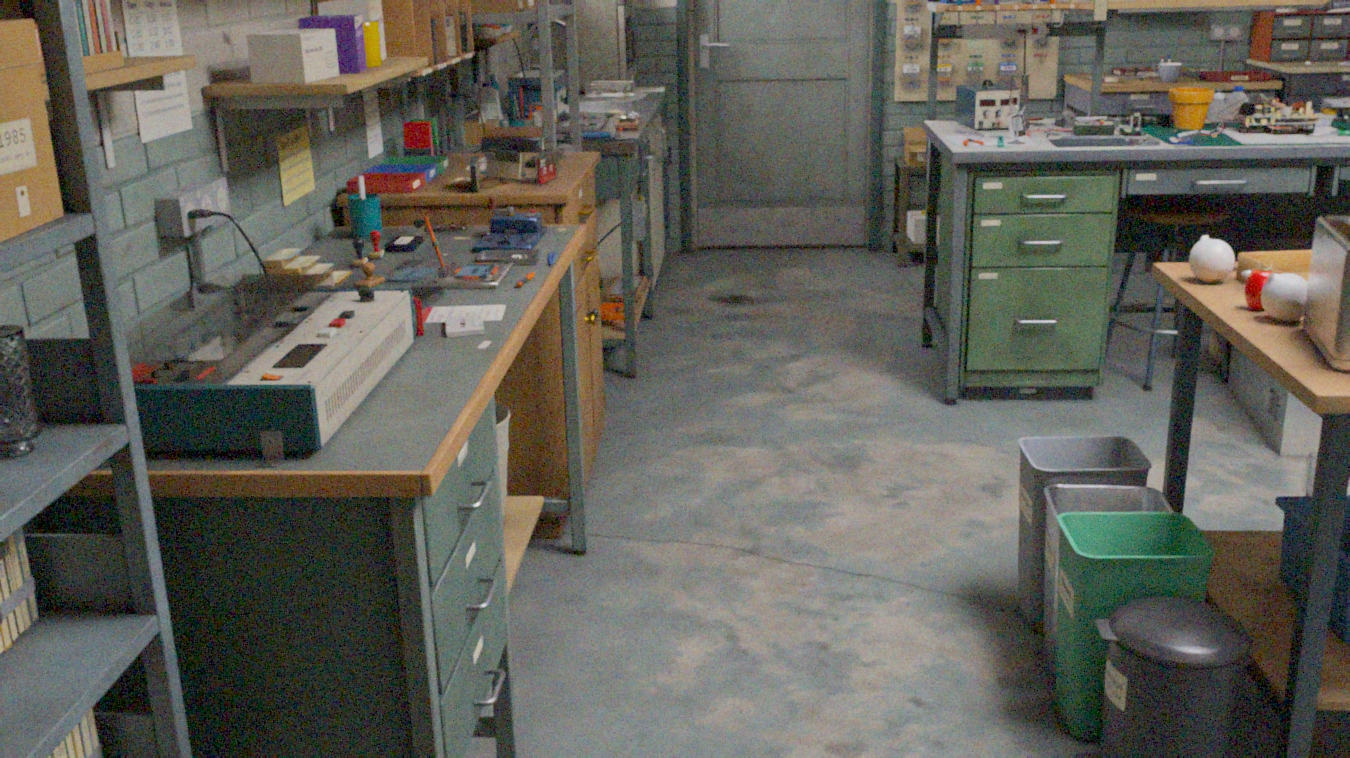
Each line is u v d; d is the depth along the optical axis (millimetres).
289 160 2975
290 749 1898
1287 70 5801
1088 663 2518
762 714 2695
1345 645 2492
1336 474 2138
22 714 1433
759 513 3650
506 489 3224
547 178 3370
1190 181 4188
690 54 6540
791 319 5533
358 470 1707
